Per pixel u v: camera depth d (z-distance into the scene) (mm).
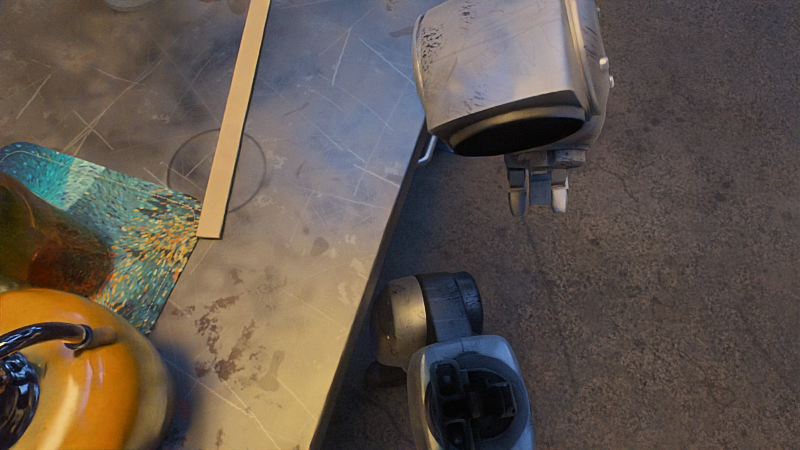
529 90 182
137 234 401
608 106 1509
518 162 405
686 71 1555
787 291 1314
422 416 486
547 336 1270
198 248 399
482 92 191
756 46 1590
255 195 415
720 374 1240
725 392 1225
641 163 1443
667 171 1434
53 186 415
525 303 1299
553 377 1236
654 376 1237
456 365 441
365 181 420
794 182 1424
